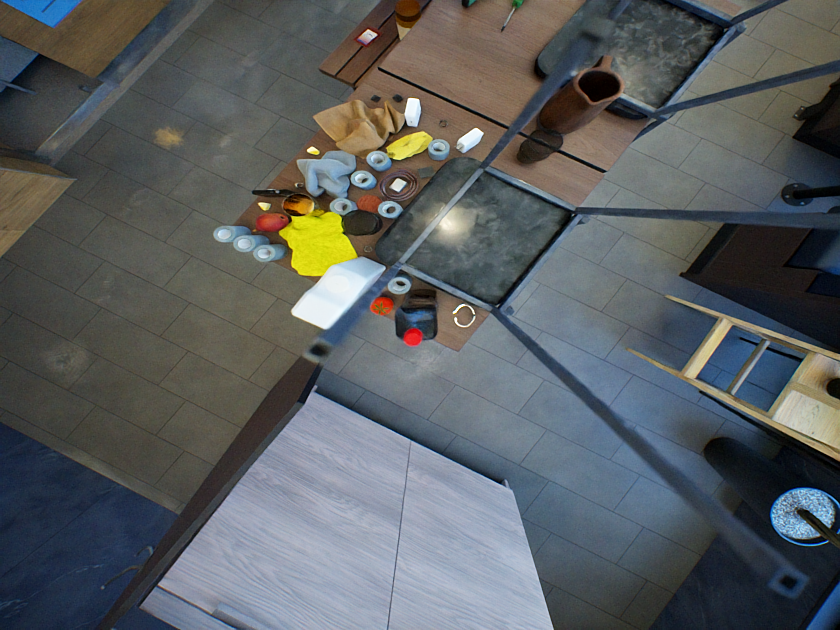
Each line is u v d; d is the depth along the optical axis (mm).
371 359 1358
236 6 1480
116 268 1385
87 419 1337
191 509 662
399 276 596
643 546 1302
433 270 605
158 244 1394
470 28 673
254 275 1384
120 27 1287
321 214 627
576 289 1382
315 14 1477
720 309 1376
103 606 995
